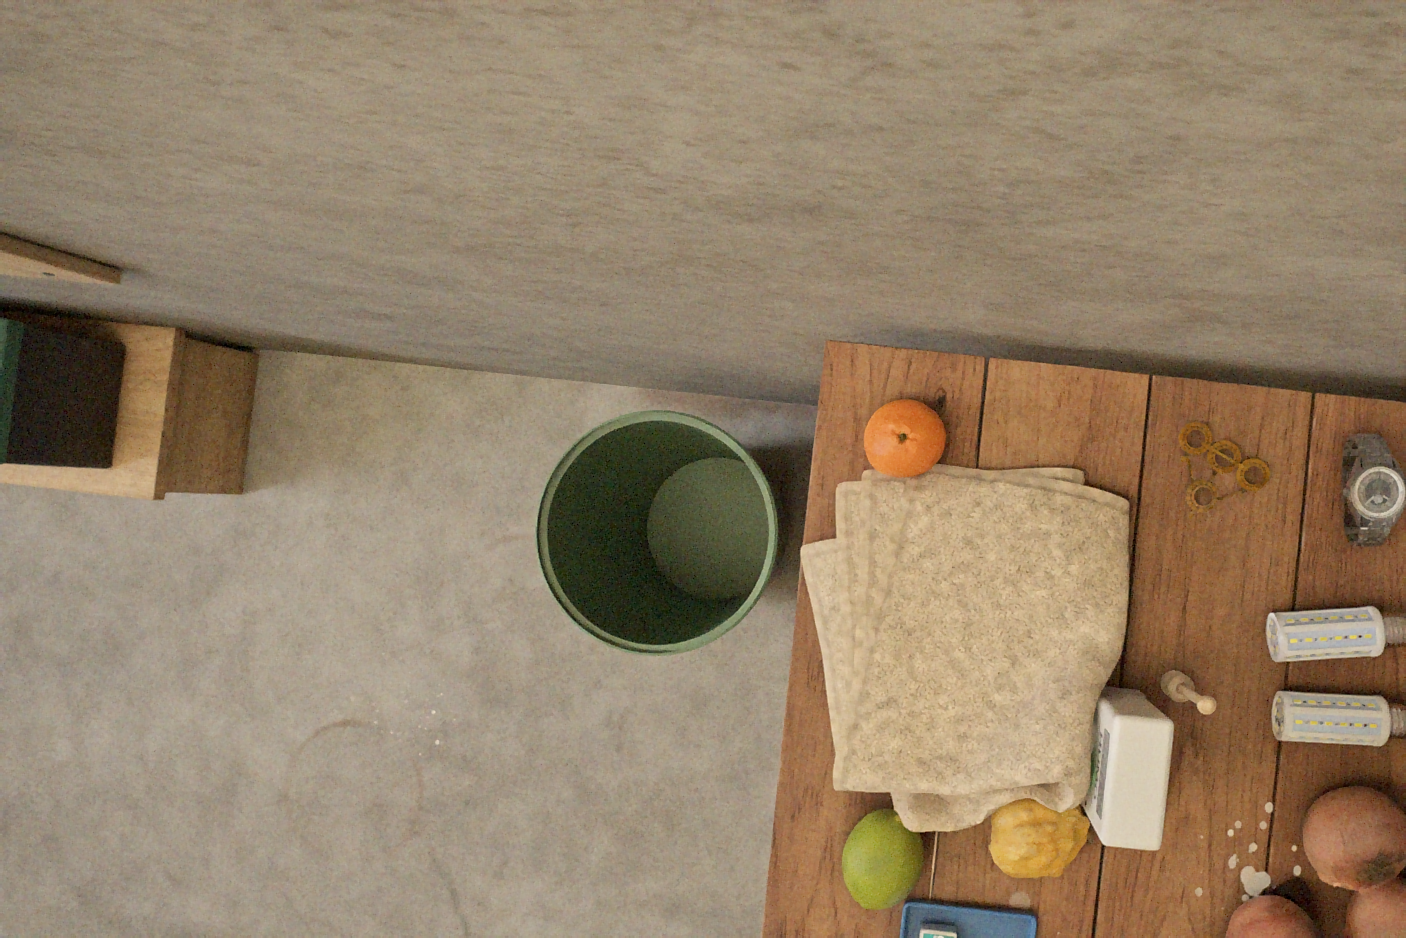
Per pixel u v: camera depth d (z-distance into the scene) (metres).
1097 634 0.829
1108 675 0.813
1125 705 0.775
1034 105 0.392
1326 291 0.621
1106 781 0.736
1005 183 0.487
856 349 0.872
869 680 0.830
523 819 1.734
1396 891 0.802
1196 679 0.862
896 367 0.871
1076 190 0.486
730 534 1.744
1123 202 0.496
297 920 1.731
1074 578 0.834
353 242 0.779
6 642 1.749
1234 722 0.861
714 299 0.865
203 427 1.639
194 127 0.523
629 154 0.502
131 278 1.081
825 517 0.868
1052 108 0.393
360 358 1.753
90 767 1.741
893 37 0.347
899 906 0.857
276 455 1.756
